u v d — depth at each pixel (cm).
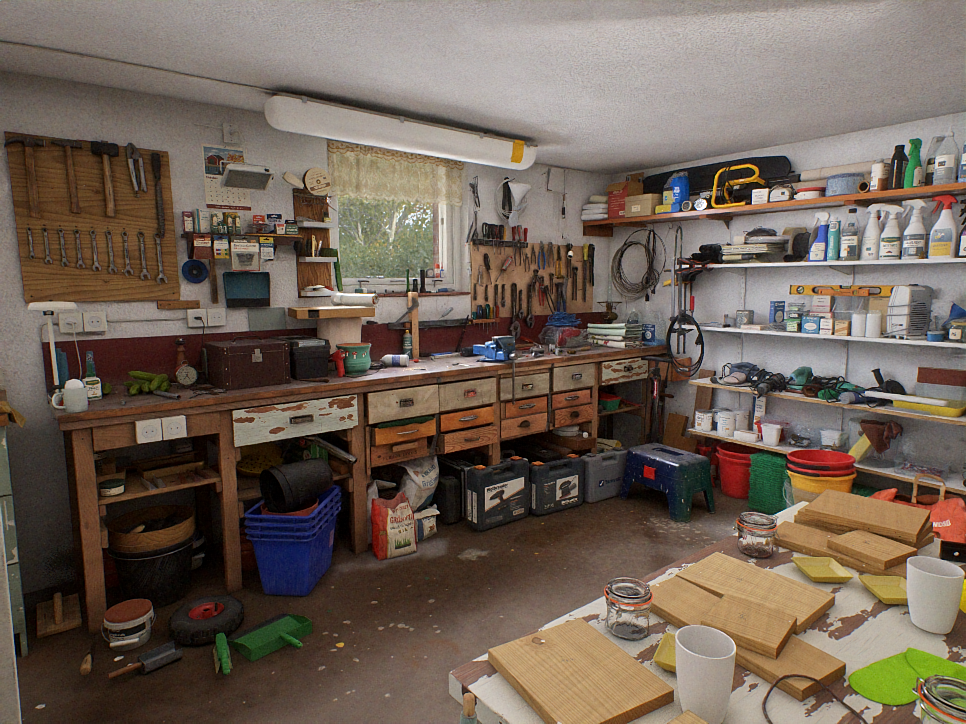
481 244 401.2
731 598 113.5
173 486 255.1
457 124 332.8
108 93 274.5
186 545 266.5
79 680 216.2
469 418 337.6
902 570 128.9
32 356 267.8
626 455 381.5
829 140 349.5
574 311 461.4
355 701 202.9
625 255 468.3
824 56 221.8
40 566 277.8
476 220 399.7
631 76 246.1
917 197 311.4
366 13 189.9
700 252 418.2
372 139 301.8
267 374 281.9
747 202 362.9
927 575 108.7
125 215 280.6
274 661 224.3
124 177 279.0
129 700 205.5
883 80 250.5
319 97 287.5
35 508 274.3
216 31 210.7
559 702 89.0
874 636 109.1
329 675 216.1
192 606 246.8
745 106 287.1
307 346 298.5
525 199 417.3
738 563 131.5
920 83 255.5
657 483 358.8
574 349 417.5
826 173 344.7
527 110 303.5
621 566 294.7
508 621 248.3
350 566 296.0
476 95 281.3
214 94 283.8
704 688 85.3
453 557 304.5
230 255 311.4
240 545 287.7
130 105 279.7
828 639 108.1
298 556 263.9
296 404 279.5
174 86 272.6
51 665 224.8
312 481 270.3
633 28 195.9
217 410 258.4
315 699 204.2
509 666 97.1
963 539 260.7
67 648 234.7
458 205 395.9
